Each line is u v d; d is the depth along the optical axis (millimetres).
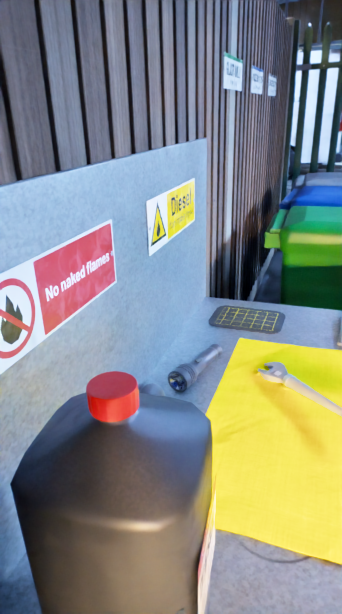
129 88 938
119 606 323
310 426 725
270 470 640
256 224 2934
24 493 311
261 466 648
